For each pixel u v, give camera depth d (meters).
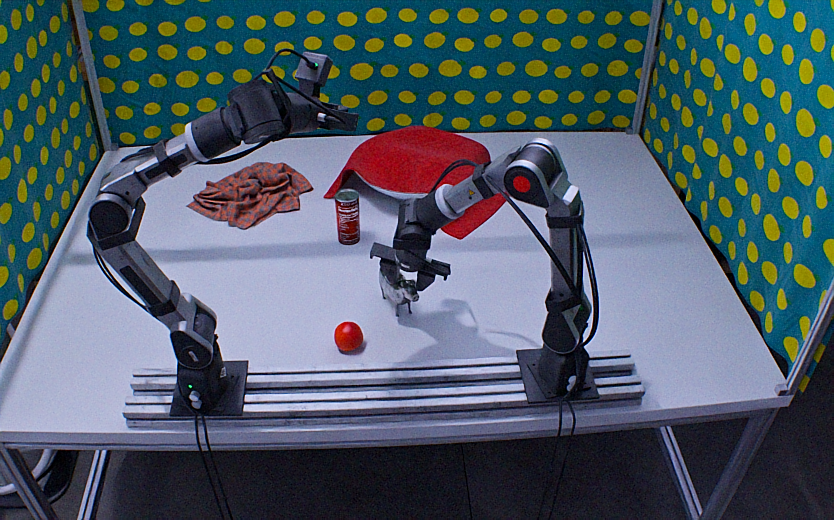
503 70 1.993
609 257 1.640
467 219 1.743
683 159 1.834
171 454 2.077
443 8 1.875
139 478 2.002
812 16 1.205
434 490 2.002
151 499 1.948
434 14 1.878
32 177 1.566
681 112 1.817
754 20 1.408
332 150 2.007
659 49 1.935
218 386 1.226
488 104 2.044
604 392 1.268
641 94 2.024
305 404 1.245
